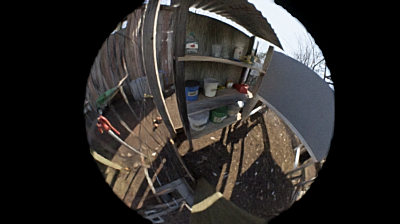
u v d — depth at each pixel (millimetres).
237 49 571
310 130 354
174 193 492
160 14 625
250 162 929
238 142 1215
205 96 713
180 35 187
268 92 928
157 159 793
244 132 1395
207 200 95
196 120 729
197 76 720
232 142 1209
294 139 1242
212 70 752
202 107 585
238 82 1079
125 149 666
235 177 757
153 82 478
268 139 1280
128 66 1226
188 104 591
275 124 1664
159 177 604
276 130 1494
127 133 895
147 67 376
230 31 481
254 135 1346
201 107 584
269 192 447
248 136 1327
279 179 575
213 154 1022
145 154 779
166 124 849
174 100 1885
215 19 346
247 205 374
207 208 60
